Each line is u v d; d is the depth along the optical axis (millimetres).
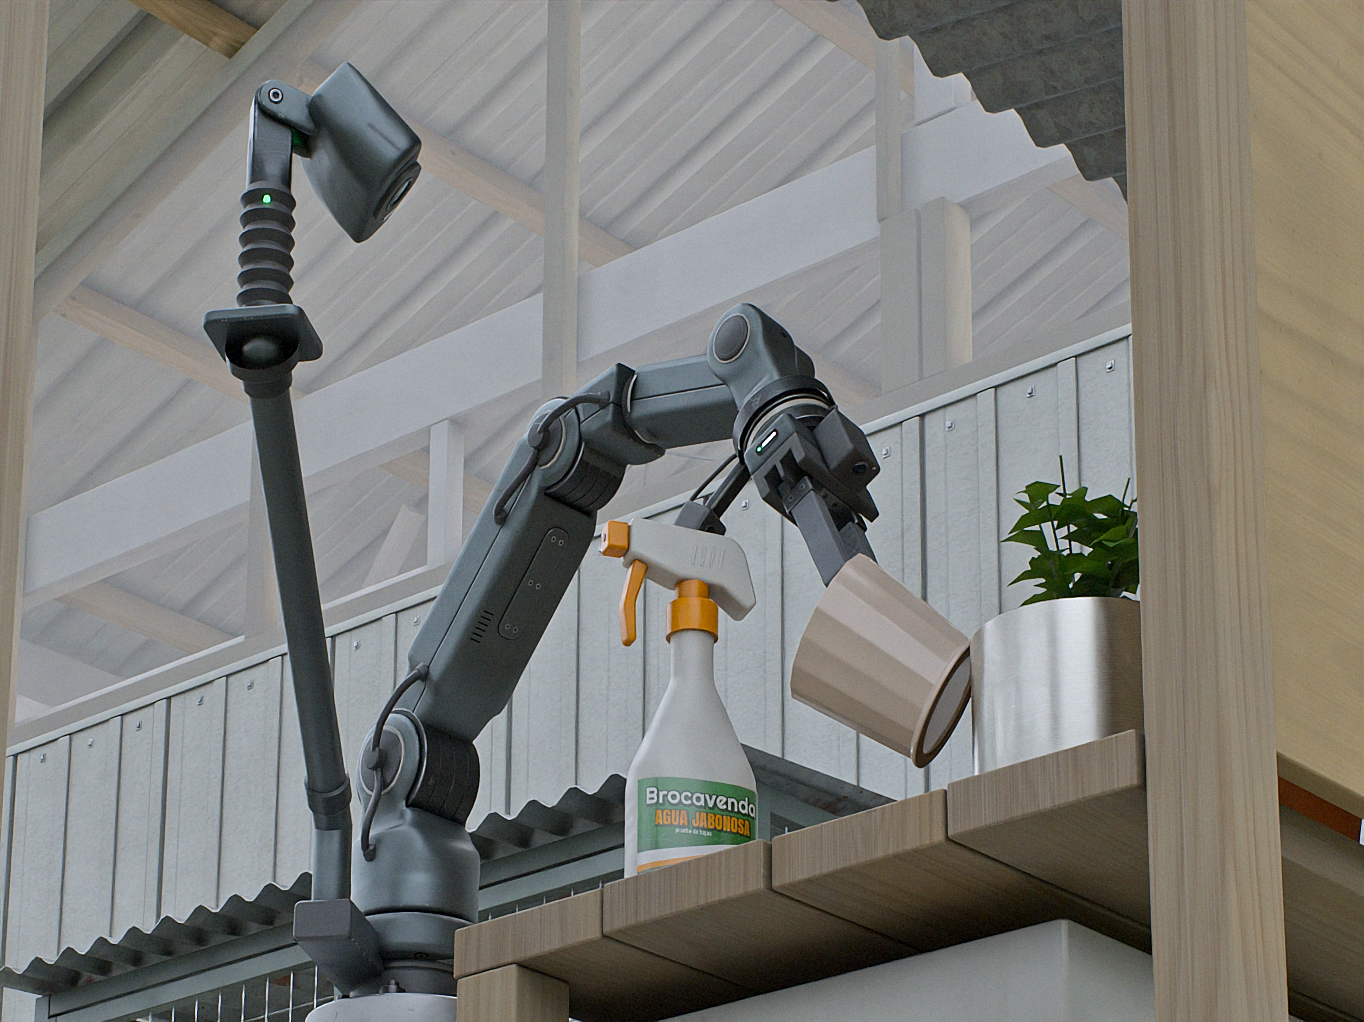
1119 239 8341
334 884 2389
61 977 5638
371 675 6310
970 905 2021
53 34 7030
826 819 4863
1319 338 2004
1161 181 1922
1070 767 1873
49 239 7479
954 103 5734
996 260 8286
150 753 6685
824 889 1998
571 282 6226
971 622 5401
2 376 1257
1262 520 1883
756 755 4713
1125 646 2008
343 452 6579
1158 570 1866
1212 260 1894
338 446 6592
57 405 7907
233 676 6570
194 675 6661
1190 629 1844
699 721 2181
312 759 2365
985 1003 1966
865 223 5807
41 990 5704
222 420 8072
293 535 2258
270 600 6590
